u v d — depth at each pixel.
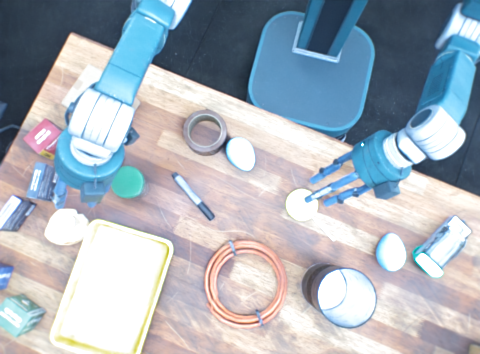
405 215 0.966
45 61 1.907
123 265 0.939
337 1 1.282
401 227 0.961
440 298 0.936
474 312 0.932
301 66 1.640
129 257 0.942
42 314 0.910
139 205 0.964
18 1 1.955
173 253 0.947
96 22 1.941
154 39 0.682
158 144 0.988
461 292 0.938
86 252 0.929
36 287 0.931
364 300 0.801
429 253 0.911
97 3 1.957
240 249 0.950
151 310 0.892
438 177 1.835
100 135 0.571
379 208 0.968
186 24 1.943
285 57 1.645
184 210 0.963
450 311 0.931
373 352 0.916
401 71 1.915
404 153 0.750
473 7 0.822
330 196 0.971
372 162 0.772
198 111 0.953
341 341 0.919
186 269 0.941
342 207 0.968
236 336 0.918
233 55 1.920
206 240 0.952
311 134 0.996
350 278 0.887
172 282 0.936
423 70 1.917
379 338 0.920
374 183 0.792
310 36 1.518
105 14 1.948
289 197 0.961
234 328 0.921
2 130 1.819
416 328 0.925
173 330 0.919
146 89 1.010
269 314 0.920
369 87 1.901
